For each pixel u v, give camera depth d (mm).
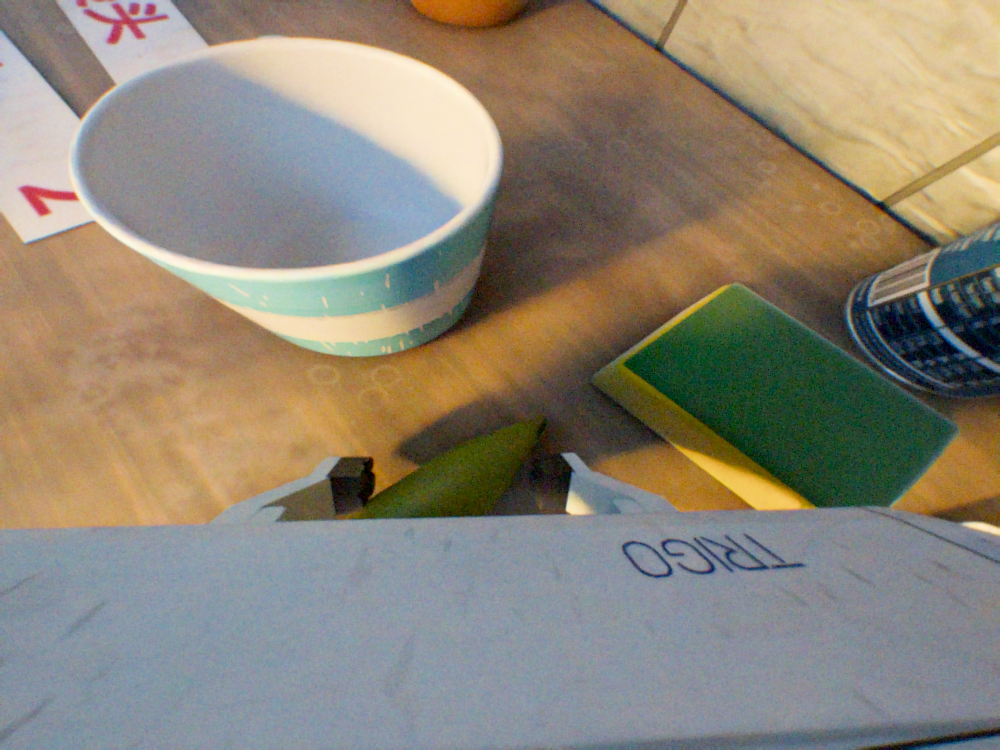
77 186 73
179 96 92
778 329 117
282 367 134
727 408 107
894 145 174
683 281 157
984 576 50
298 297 78
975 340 120
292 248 145
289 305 83
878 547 56
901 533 60
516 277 153
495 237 159
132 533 59
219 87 95
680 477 130
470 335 143
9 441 120
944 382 137
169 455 122
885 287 144
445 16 199
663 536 59
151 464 121
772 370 112
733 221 170
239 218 125
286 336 116
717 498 128
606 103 191
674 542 57
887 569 52
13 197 149
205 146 104
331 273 71
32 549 54
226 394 130
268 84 99
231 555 53
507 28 206
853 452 105
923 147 168
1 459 118
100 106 81
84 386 128
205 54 88
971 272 118
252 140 111
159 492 118
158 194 96
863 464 104
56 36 182
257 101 102
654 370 110
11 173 153
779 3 173
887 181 184
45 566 51
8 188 151
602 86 195
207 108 98
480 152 94
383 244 148
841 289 161
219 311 140
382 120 110
